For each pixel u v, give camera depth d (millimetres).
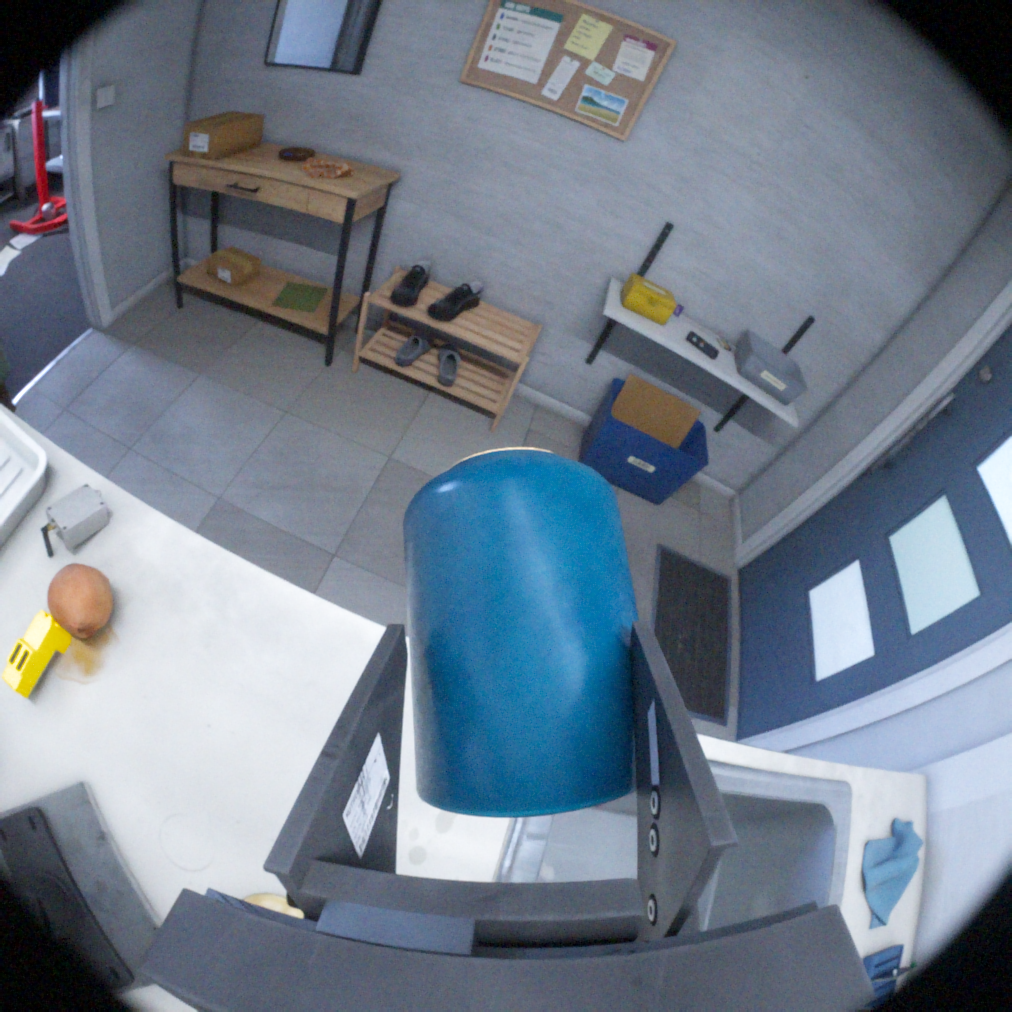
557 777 101
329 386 1825
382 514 1584
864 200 1054
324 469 1603
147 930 200
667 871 69
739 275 1456
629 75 1024
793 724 1247
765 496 1983
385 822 94
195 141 1135
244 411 1619
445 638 122
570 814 633
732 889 563
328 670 426
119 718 315
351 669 435
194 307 1833
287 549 1394
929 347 1149
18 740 244
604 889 53
